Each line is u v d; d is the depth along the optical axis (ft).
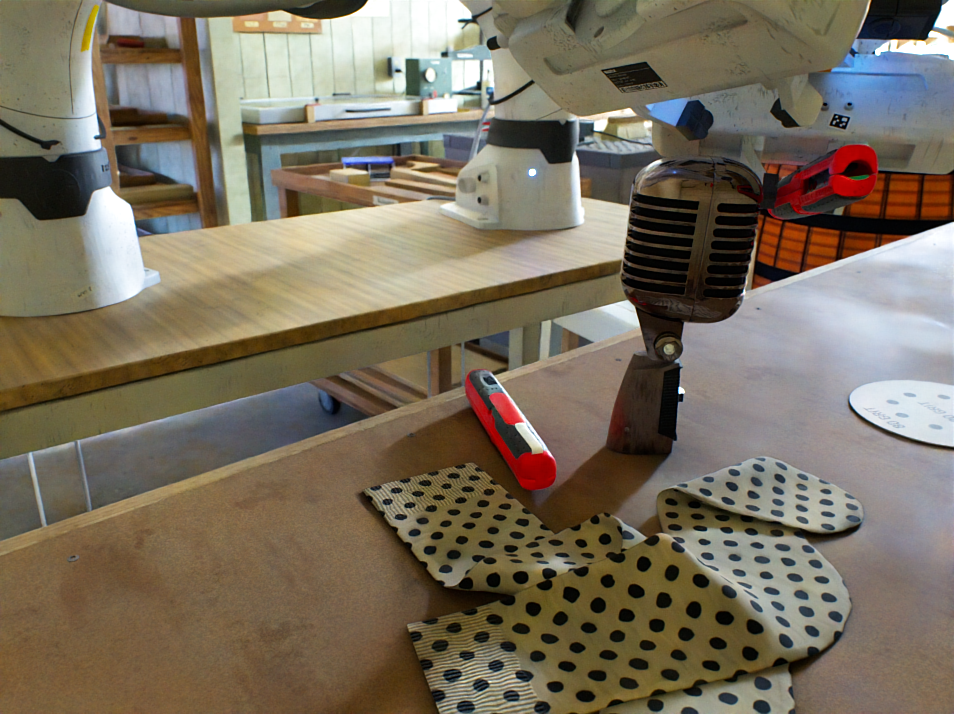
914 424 1.967
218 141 11.277
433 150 16.891
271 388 2.363
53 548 1.499
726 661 1.194
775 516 1.557
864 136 1.736
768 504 1.599
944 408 2.054
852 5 1.146
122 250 2.631
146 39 12.303
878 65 1.807
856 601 1.347
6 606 1.342
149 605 1.344
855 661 1.215
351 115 12.487
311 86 14.732
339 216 3.929
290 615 1.319
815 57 1.175
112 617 1.315
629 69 1.439
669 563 1.312
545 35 1.470
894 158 1.801
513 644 1.241
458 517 1.579
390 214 3.973
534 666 1.197
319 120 12.184
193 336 2.282
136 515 1.604
